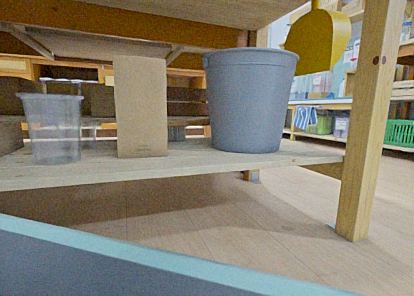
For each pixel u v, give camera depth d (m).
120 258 0.130
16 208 0.772
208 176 1.190
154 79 0.521
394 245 0.606
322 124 2.409
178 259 0.131
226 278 0.117
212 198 0.897
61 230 0.162
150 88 0.523
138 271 0.119
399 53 1.670
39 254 0.131
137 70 0.508
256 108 0.593
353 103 0.592
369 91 0.553
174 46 1.491
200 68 1.697
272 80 0.580
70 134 2.504
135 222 0.696
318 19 0.728
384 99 0.555
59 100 1.152
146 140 0.542
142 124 0.532
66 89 1.165
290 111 3.475
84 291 0.105
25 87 1.060
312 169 0.759
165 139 0.557
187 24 1.011
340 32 0.693
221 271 0.121
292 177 1.206
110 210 0.773
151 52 1.235
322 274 0.492
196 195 0.924
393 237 0.645
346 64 2.549
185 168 0.468
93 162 0.492
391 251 0.579
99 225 0.673
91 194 0.910
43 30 0.950
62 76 2.869
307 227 0.689
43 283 0.109
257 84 0.575
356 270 0.506
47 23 0.833
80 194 0.907
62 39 1.031
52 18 0.835
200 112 1.385
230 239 0.616
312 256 0.552
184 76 3.238
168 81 3.351
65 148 0.644
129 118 0.521
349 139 0.608
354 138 0.595
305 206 0.841
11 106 1.015
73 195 0.895
